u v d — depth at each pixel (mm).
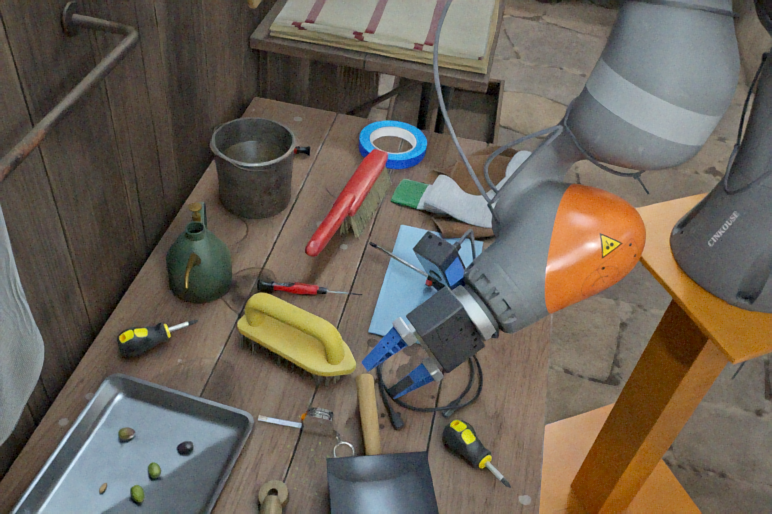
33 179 754
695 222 1164
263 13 1358
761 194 1046
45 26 718
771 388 2078
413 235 1131
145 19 915
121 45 715
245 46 1300
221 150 1120
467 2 1424
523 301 817
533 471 861
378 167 1152
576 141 763
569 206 815
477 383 945
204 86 1153
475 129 2558
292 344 916
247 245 1087
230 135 1127
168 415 867
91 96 829
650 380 1414
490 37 1343
